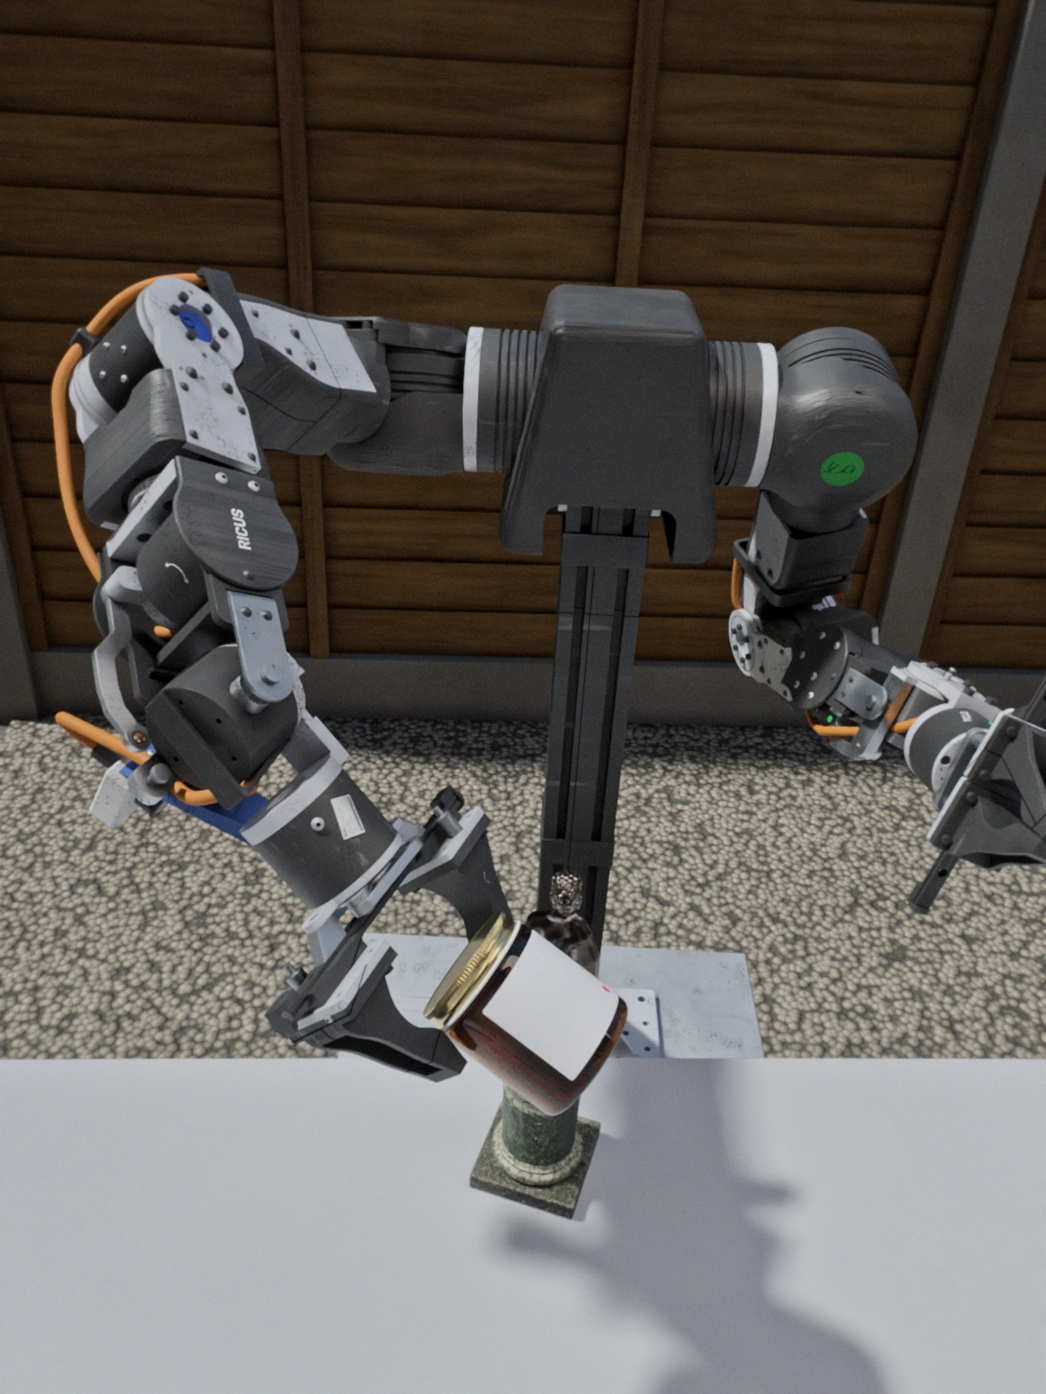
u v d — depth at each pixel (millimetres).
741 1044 1240
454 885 609
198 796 537
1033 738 650
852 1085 871
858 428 761
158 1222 749
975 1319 721
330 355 714
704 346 743
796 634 895
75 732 599
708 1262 744
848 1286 735
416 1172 789
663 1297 722
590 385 752
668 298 801
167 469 560
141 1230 744
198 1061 860
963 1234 770
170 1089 837
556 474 784
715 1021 1266
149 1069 852
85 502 590
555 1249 746
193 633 559
